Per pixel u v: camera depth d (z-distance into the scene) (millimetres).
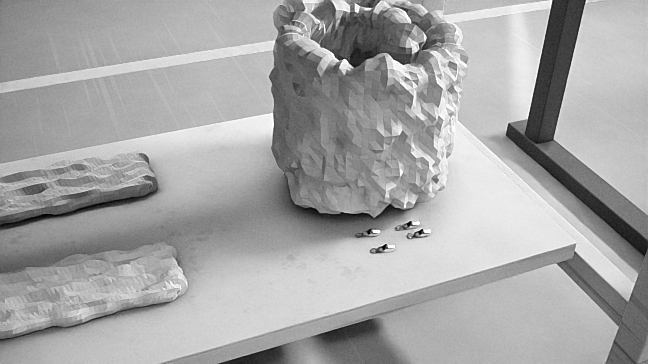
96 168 929
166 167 964
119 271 765
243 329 731
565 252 857
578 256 869
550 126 1343
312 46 772
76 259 779
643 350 790
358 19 879
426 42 853
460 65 812
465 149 1018
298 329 745
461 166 982
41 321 713
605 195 1226
